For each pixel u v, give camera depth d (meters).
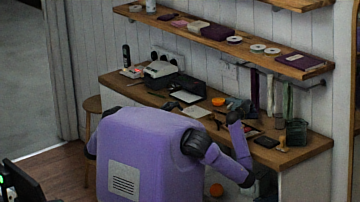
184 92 4.511
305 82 3.947
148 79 4.603
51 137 6.252
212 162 3.511
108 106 4.872
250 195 4.270
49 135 6.288
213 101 4.330
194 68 4.695
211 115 4.182
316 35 3.787
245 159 3.661
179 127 3.508
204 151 3.465
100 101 5.242
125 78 4.815
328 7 3.667
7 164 2.894
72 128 6.135
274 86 3.971
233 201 4.242
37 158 5.927
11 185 2.900
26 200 2.869
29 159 5.919
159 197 3.469
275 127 4.040
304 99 3.988
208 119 4.200
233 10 4.247
